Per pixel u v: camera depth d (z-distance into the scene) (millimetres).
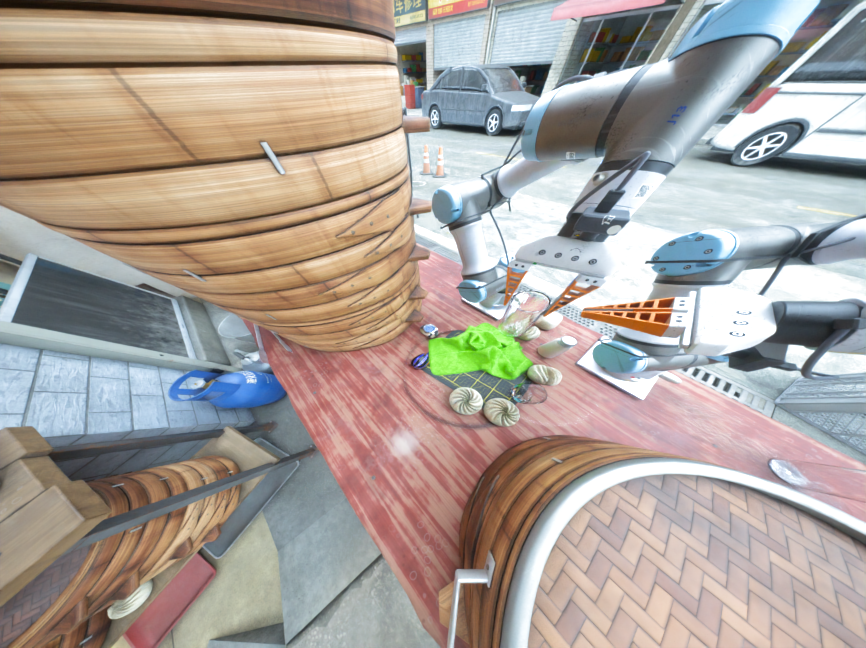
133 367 781
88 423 559
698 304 213
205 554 756
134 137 122
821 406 936
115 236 178
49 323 761
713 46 121
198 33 104
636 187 172
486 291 462
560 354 551
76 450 459
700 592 174
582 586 183
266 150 149
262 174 160
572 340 459
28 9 86
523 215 2532
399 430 440
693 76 130
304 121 150
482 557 237
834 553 192
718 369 1179
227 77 118
